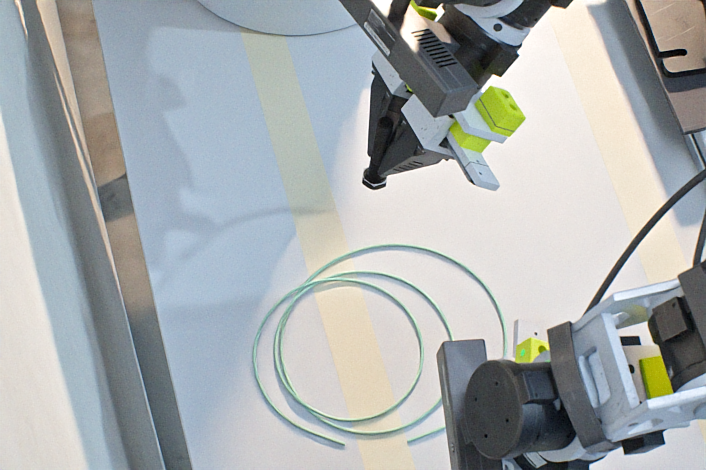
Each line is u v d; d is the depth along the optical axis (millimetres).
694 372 784
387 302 1157
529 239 1185
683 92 1202
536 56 1272
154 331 2019
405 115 995
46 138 1272
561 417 819
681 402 774
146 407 1863
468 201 1201
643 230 843
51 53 1747
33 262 864
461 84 903
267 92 1250
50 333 854
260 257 1175
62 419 789
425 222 1192
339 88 1253
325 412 1112
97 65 2231
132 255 2075
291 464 1092
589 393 823
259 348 1137
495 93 965
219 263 1172
